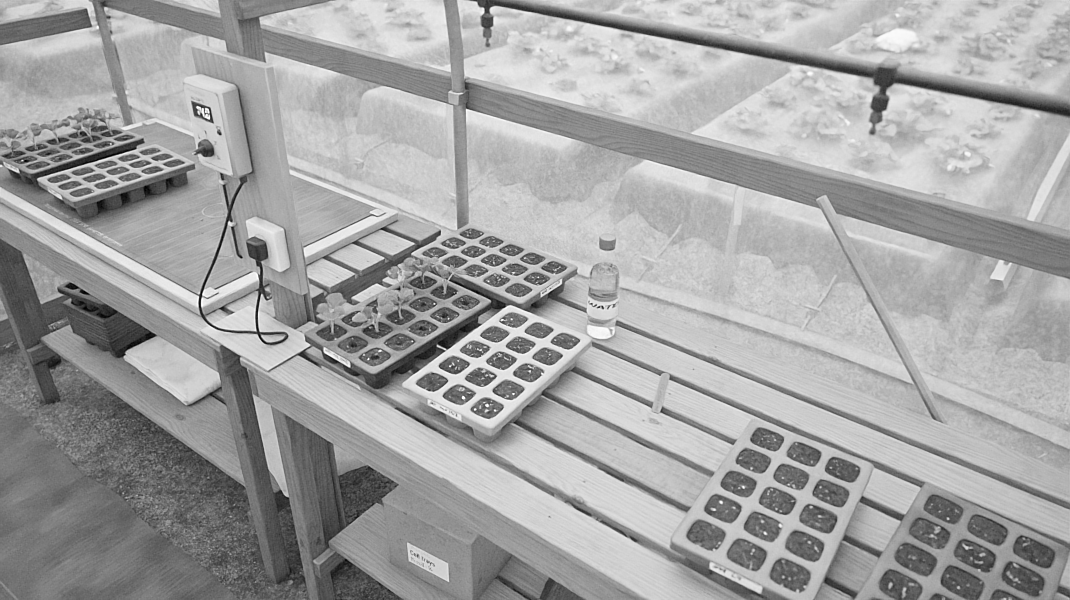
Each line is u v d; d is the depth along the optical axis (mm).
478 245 1895
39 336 2786
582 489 1331
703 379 1583
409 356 1543
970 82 924
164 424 2255
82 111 2386
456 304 1687
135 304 1825
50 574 2113
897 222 1450
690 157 1646
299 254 1548
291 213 1498
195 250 1920
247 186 1538
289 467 1752
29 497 2337
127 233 1985
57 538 2214
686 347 1673
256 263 1548
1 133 2199
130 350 2482
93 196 2022
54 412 2657
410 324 1617
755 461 1309
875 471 1377
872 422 1485
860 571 1200
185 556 2170
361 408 1493
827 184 1498
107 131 2387
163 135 2530
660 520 1277
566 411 1495
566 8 1201
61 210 2084
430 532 1720
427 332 1599
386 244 2021
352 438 1482
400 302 1613
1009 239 1350
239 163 1467
